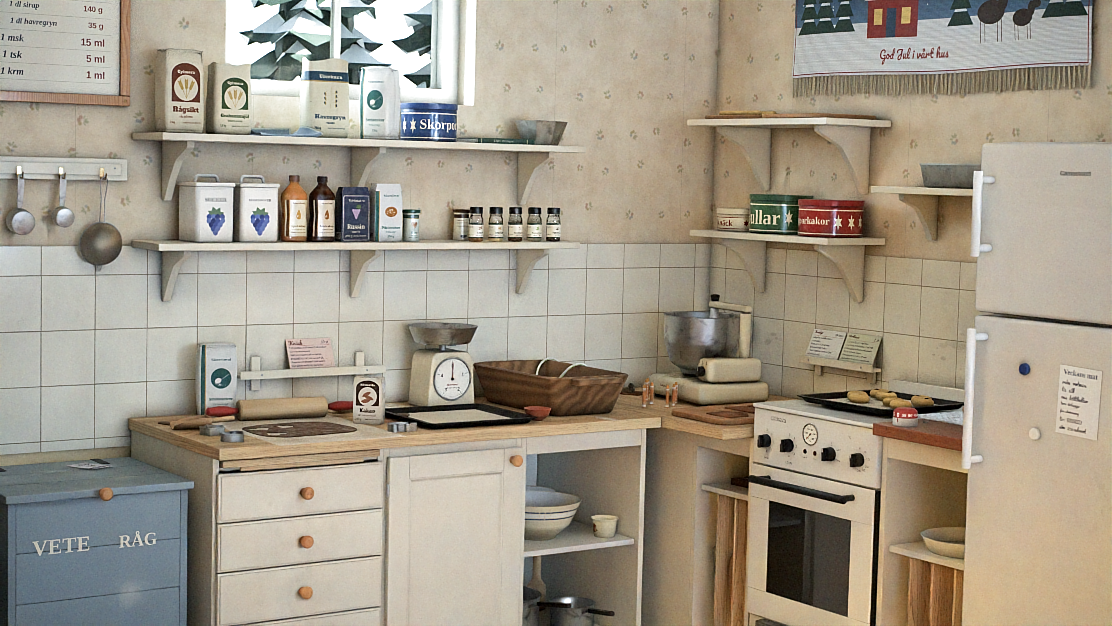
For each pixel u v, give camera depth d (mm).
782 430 5116
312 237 5255
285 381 5376
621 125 6011
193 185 5014
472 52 5677
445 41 5714
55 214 4888
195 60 4994
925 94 5425
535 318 5866
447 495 5049
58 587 4525
